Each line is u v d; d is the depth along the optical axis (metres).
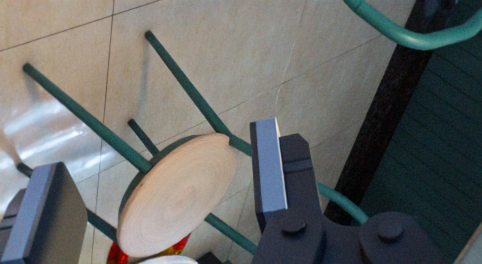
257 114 2.809
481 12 1.170
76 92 1.919
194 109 2.430
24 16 1.619
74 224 0.179
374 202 4.387
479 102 3.570
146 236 1.724
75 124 2.003
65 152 2.050
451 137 3.777
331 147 3.684
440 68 3.662
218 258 3.493
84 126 2.039
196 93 1.823
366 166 4.323
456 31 1.106
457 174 3.841
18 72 1.715
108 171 2.279
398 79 3.785
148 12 1.930
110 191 2.364
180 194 1.720
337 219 4.639
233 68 2.449
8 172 1.920
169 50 2.110
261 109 2.808
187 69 2.244
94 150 2.150
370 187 4.363
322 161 3.718
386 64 3.512
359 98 3.534
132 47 1.974
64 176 0.179
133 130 2.163
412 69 3.796
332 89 3.209
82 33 1.792
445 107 3.732
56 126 1.947
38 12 1.642
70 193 0.181
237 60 2.435
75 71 1.863
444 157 3.861
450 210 3.971
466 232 3.949
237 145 1.725
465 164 3.777
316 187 0.152
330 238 0.138
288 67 2.750
